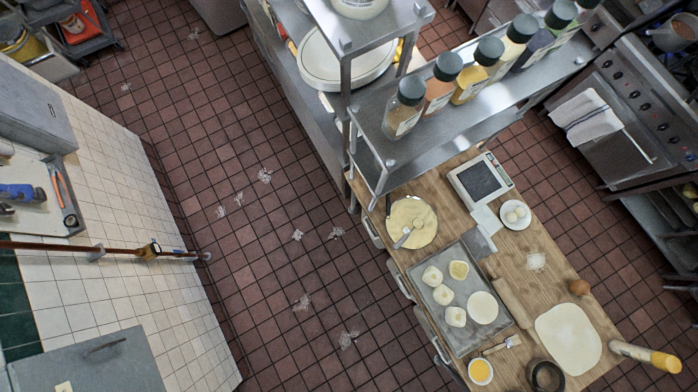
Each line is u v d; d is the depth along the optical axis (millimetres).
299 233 2307
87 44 2507
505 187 1396
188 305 1787
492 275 1329
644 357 1140
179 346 1522
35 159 1272
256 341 2123
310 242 2291
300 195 2379
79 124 1692
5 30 2385
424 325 1851
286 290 2206
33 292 983
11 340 857
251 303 2183
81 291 1153
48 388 739
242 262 2253
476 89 761
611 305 2191
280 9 1107
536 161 2457
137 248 1516
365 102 838
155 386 1049
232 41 2721
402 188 1463
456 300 1337
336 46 693
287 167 2435
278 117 2541
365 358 2100
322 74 972
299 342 2122
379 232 1411
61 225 1208
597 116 1963
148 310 1445
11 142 1202
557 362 1279
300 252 2273
